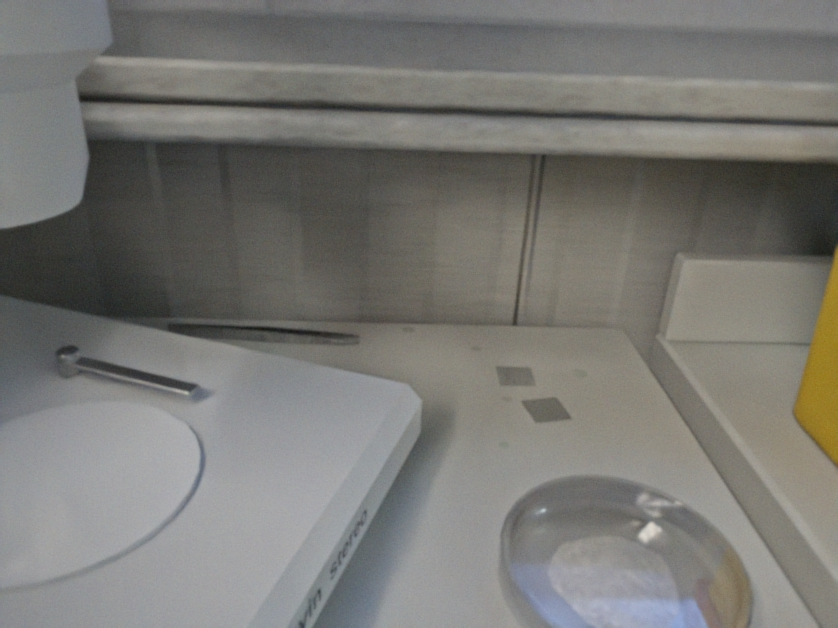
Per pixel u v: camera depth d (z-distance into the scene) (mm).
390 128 312
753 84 324
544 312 476
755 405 376
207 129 311
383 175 429
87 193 430
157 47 315
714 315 433
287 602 203
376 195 435
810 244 456
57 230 441
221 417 280
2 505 225
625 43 318
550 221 445
